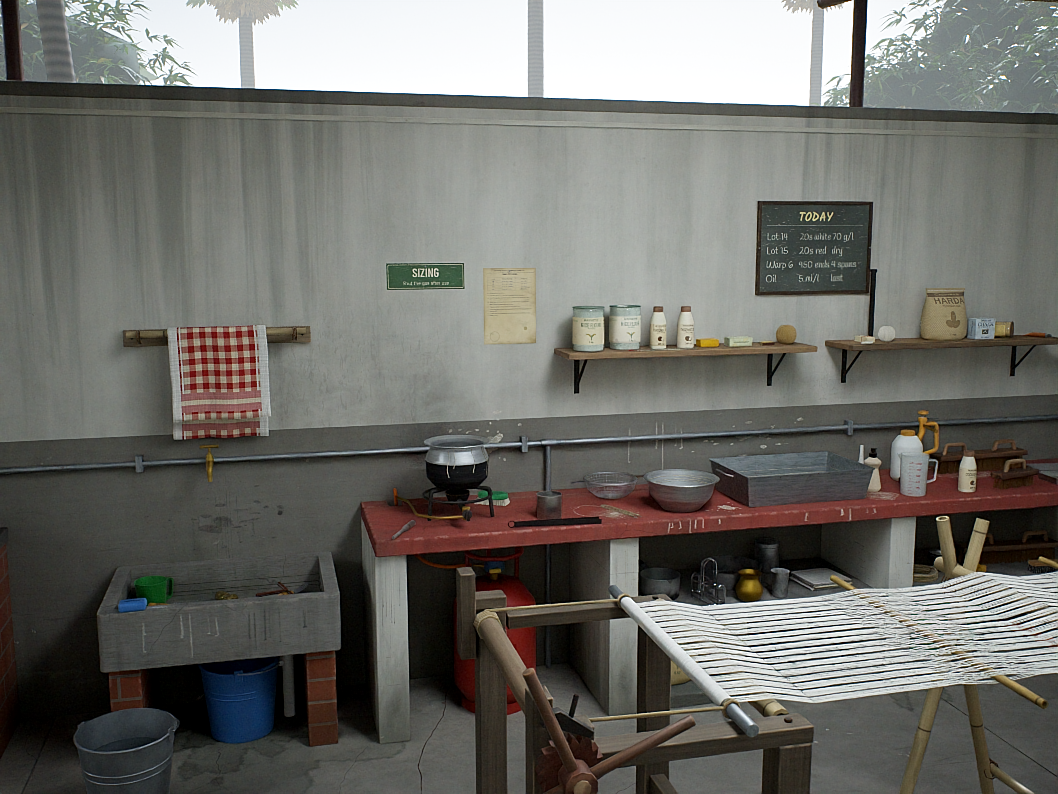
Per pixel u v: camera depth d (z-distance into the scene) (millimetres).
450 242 3991
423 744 3666
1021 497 4143
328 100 3807
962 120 4450
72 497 3790
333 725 3657
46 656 3849
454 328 4044
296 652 3546
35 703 3864
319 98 3798
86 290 3700
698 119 4162
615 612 2660
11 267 3630
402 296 3977
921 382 4587
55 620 3838
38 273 3654
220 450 3894
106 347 3744
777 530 4519
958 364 4620
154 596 3718
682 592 4133
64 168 3626
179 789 3371
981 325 4454
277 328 3795
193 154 3721
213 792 3352
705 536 4439
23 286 3649
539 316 4120
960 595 2751
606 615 2655
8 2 3586
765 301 4348
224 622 3471
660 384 4287
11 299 3645
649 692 2711
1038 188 4589
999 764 3518
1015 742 3671
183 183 3727
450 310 4030
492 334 4081
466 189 3977
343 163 3852
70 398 3740
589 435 4244
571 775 1781
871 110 4340
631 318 4041
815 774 3455
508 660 2270
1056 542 4512
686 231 4218
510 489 4195
